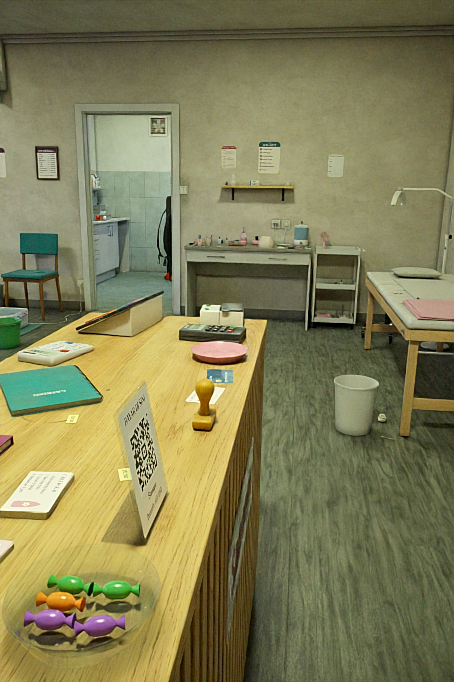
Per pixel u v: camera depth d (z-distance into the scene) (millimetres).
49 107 5515
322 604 1735
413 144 5162
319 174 5339
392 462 2673
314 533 2100
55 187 5711
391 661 1526
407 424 2943
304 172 5352
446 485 2467
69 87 5441
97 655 436
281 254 5099
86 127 5591
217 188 5498
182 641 466
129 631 461
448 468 2623
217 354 1250
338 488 2427
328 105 5174
